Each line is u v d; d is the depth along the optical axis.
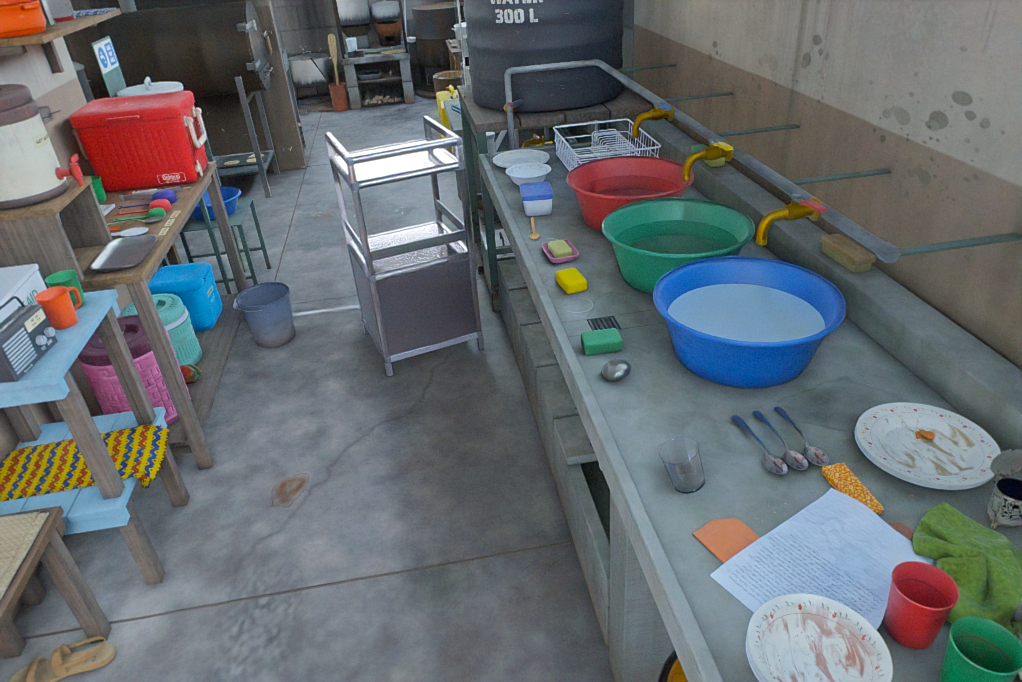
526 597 2.040
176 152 2.860
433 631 1.963
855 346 1.604
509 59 3.014
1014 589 0.982
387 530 2.296
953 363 1.379
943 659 0.911
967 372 1.347
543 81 3.020
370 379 3.051
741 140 2.384
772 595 1.051
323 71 7.417
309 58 7.321
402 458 2.595
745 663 0.965
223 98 5.354
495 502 2.373
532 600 2.030
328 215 4.776
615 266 2.031
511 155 2.930
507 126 3.036
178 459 2.672
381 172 2.712
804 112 1.985
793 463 1.290
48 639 2.021
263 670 1.893
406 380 3.027
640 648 1.646
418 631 1.966
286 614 2.042
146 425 2.237
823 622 0.953
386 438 2.700
